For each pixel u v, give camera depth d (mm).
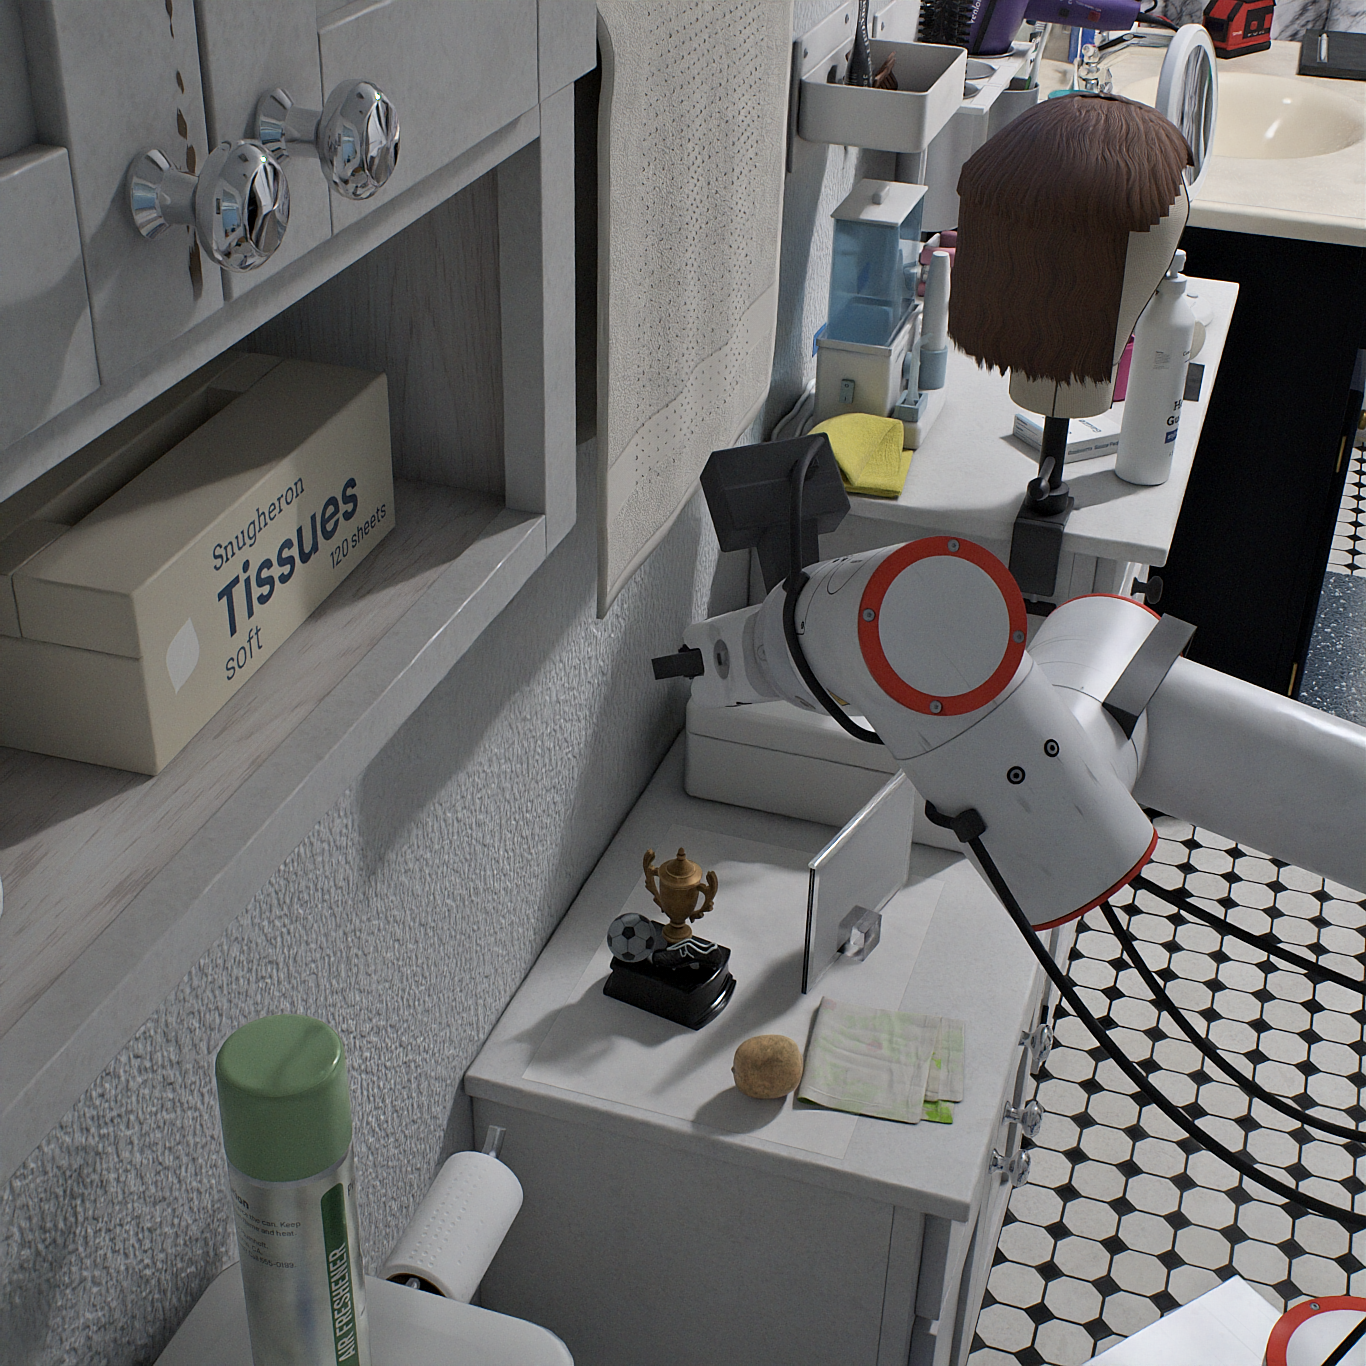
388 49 577
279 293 580
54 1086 542
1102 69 2783
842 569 906
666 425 1287
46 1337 922
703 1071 1417
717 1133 1364
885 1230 1370
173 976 595
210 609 679
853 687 887
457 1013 1381
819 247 1990
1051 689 897
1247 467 2536
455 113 629
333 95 503
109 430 735
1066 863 884
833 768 1651
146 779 662
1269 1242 2113
